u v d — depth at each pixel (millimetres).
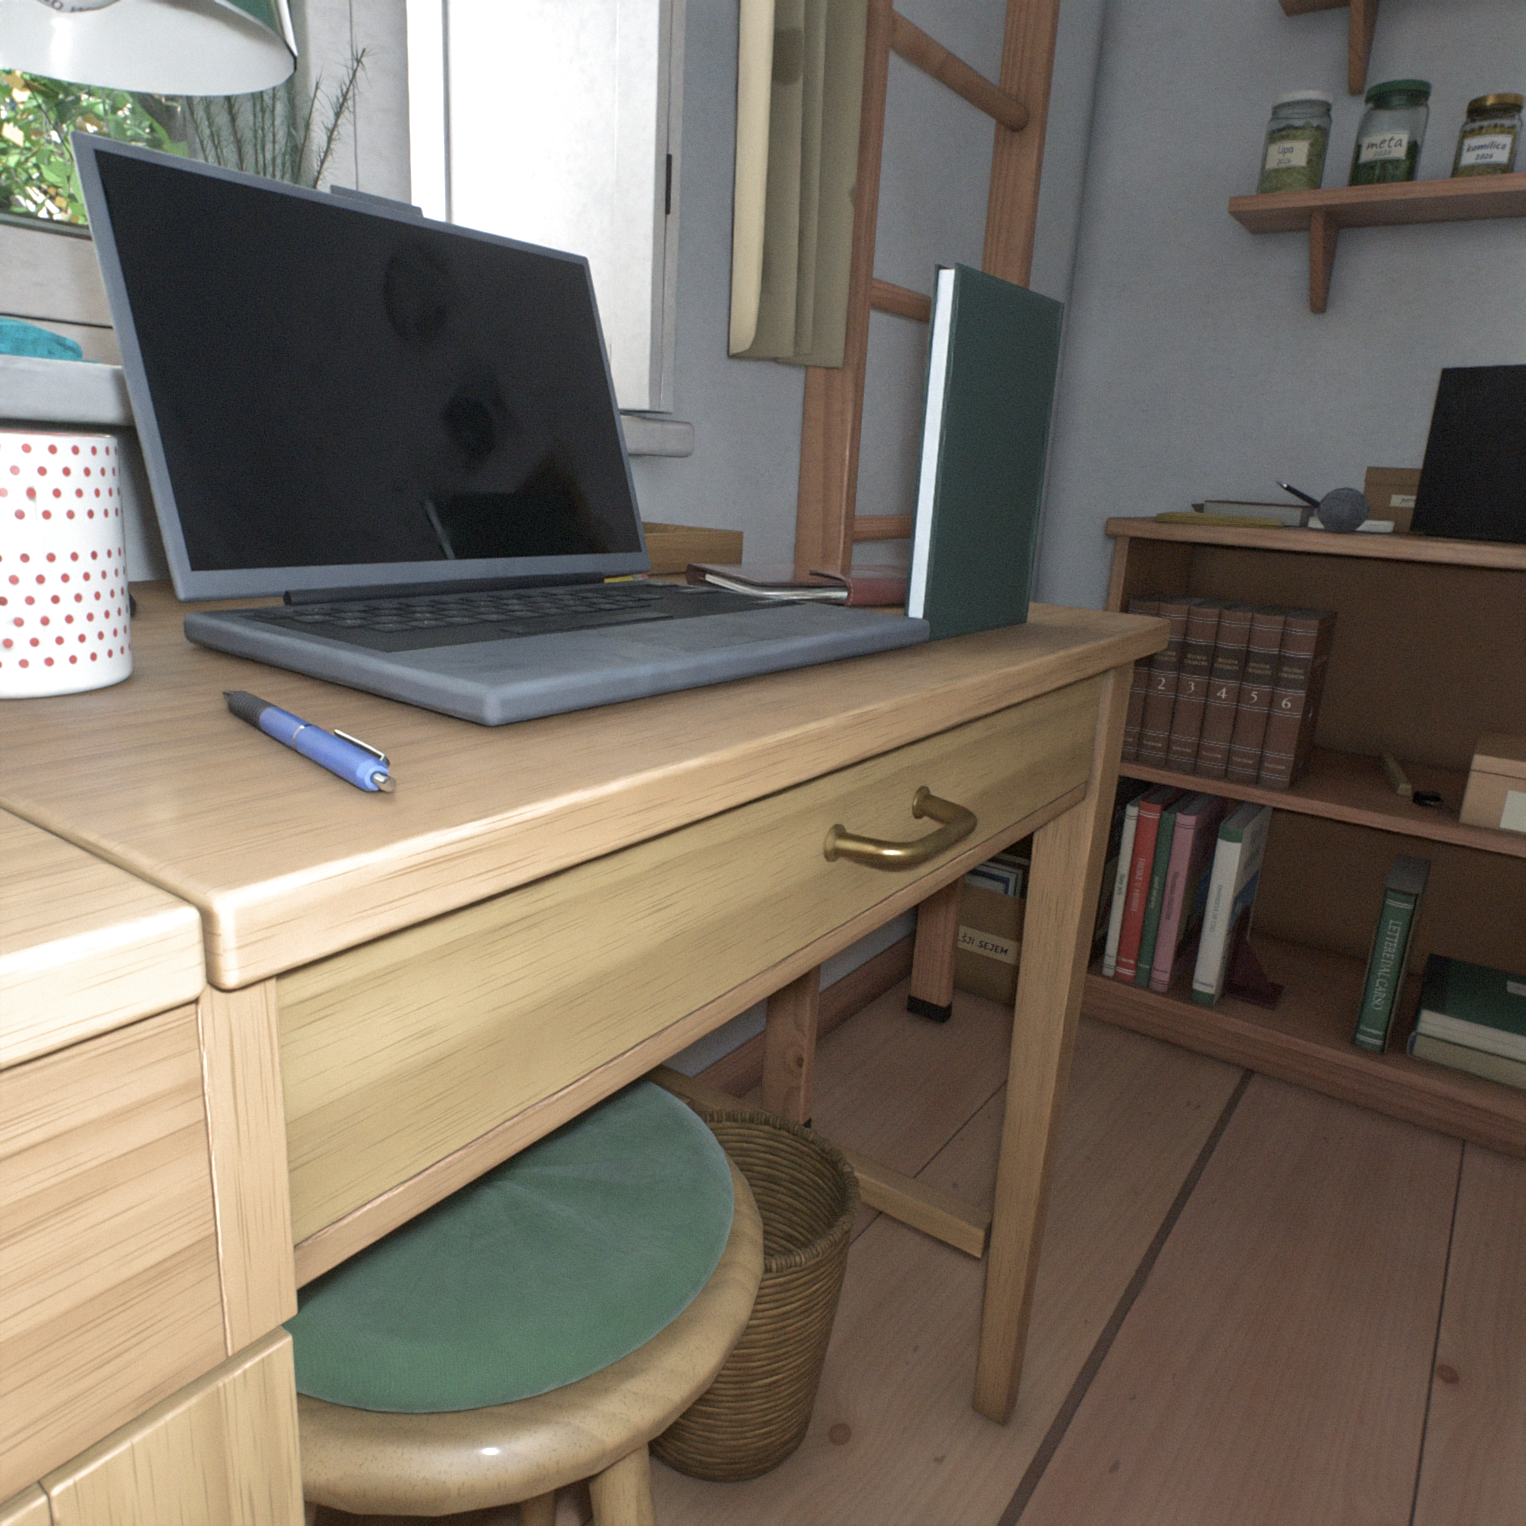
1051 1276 1209
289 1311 294
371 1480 457
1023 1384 1063
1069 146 1825
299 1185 308
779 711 454
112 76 485
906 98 1397
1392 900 1502
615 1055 417
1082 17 1771
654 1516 589
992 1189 1351
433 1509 462
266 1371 289
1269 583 1837
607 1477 567
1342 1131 1515
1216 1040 1684
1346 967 1825
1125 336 1915
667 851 419
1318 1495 963
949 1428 1009
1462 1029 1496
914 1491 945
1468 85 1583
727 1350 540
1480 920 1748
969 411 645
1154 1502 947
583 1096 409
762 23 948
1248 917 1735
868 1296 1165
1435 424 1502
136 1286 256
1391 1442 1021
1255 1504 951
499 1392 473
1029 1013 916
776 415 1301
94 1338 250
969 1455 983
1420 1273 1246
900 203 1433
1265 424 1814
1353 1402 1063
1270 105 1728
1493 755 1416
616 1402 493
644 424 1054
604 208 1024
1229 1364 1101
